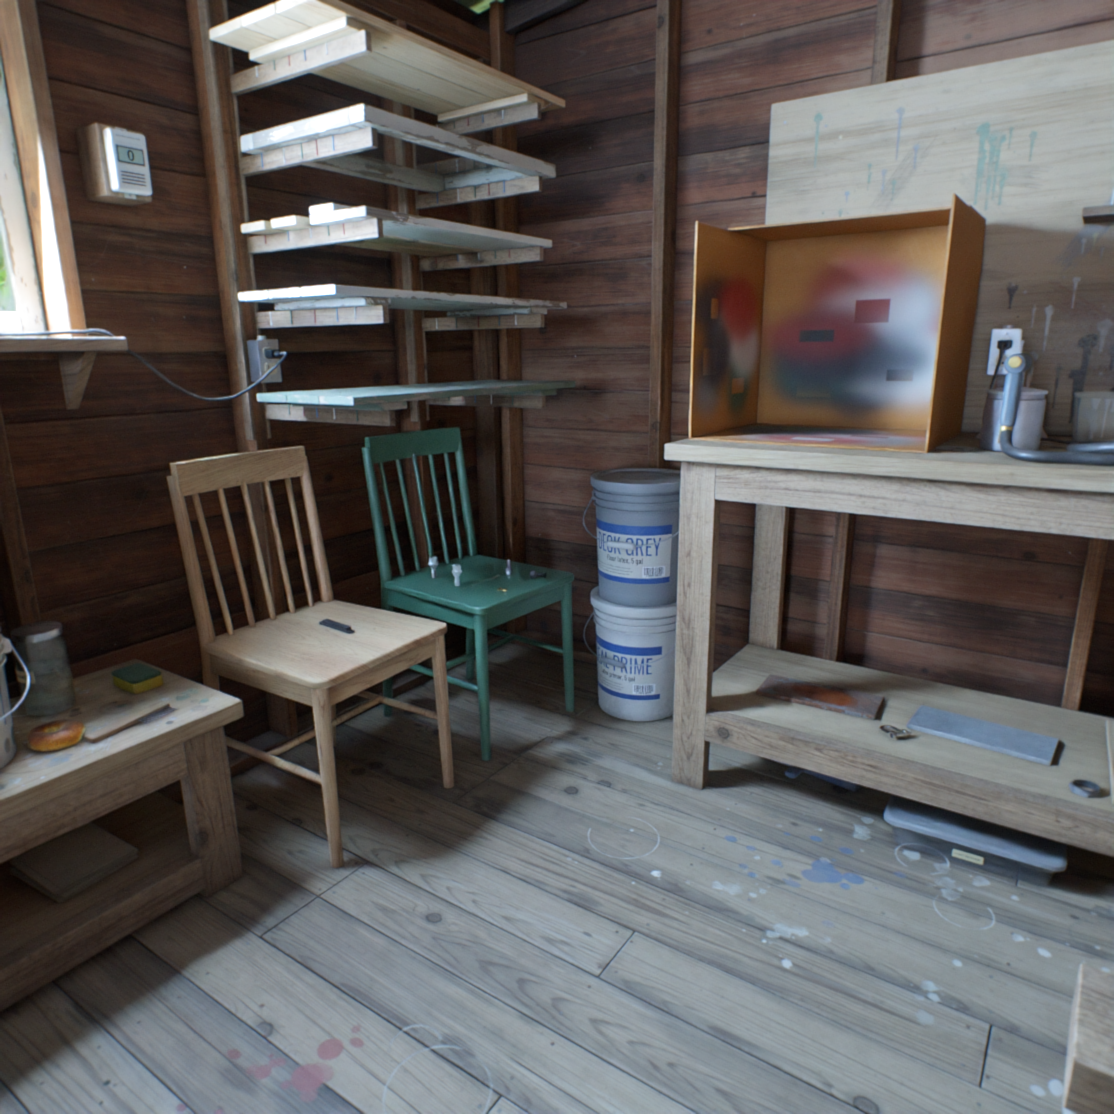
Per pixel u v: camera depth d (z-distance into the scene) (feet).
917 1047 4.237
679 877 5.621
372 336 8.019
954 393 5.977
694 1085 4.035
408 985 4.694
